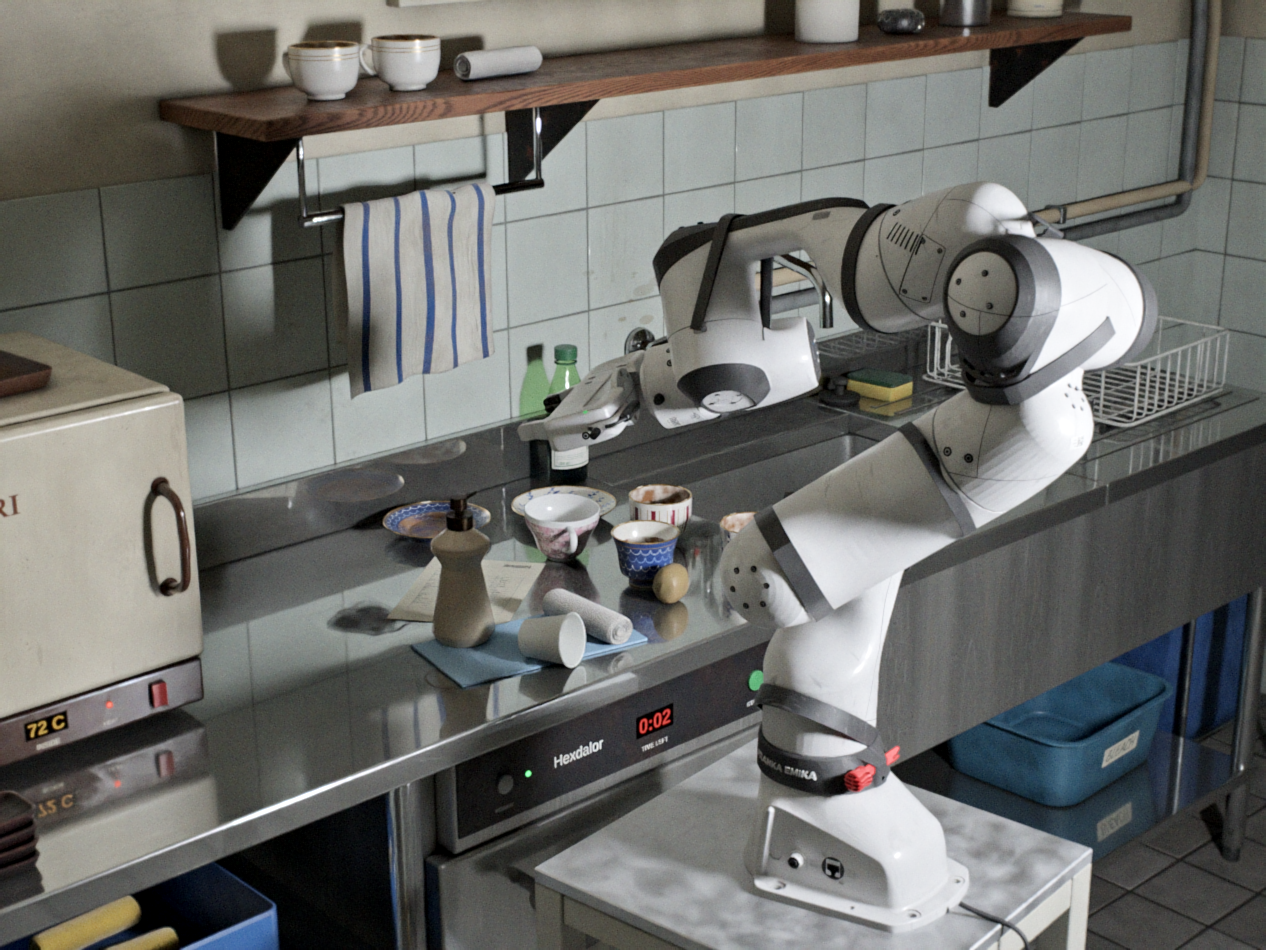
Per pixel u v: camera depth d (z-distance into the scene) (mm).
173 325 2366
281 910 2257
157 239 2324
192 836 1803
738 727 2380
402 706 2066
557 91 2392
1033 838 1943
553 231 2749
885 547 1694
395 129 2527
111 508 1910
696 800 2025
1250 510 3075
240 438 2471
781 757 1825
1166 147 3772
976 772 3294
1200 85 3733
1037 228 3543
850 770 1814
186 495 1965
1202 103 3781
